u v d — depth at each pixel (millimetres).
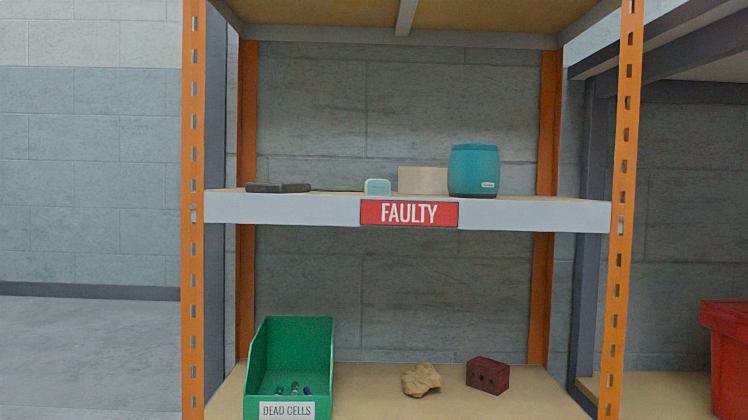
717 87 1046
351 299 1120
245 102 1074
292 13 985
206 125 1078
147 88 2259
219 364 1114
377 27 1065
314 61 1084
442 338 1129
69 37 2239
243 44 1066
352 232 1110
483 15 964
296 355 1041
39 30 2235
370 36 1066
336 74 1087
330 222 750
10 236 2296
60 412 1207
